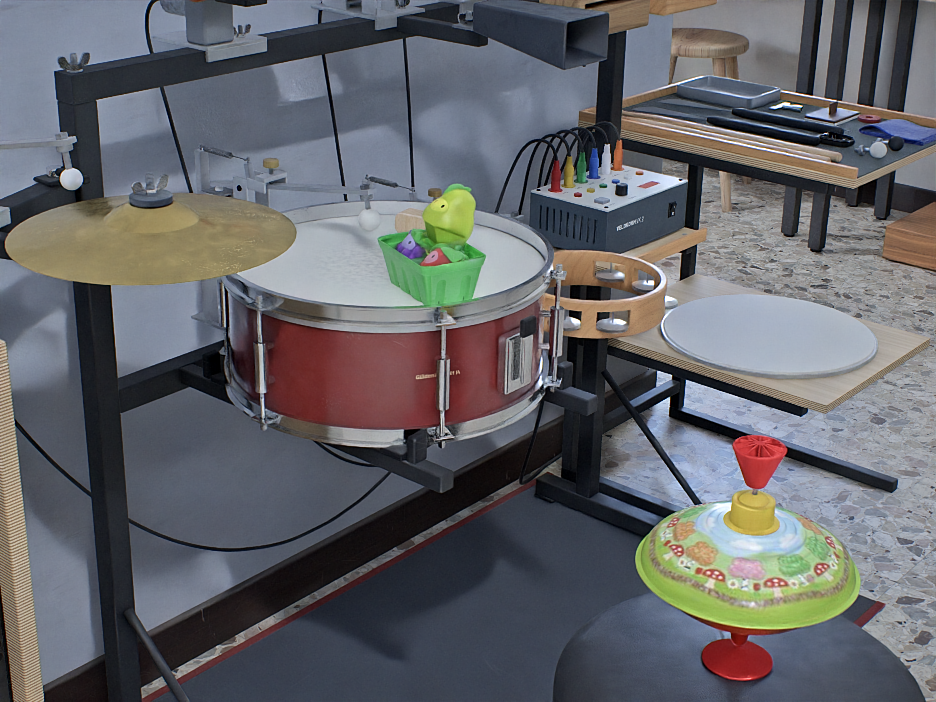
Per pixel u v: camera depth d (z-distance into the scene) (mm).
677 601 1228
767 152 2250
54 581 1945
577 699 1277
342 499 2355
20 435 1841
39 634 1949
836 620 1385
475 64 2324
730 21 4463
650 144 2385
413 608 2295
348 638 2216
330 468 2312
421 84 2239
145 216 1305
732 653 1312
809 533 1269
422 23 1848
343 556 2375
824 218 3877
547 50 1698
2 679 1348
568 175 2168
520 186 2497
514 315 1576
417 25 1854
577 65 1708
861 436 2901
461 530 2519
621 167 2264
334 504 2343
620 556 2451
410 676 2131
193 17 1652
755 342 2511
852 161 2255
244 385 1624
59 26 1730
